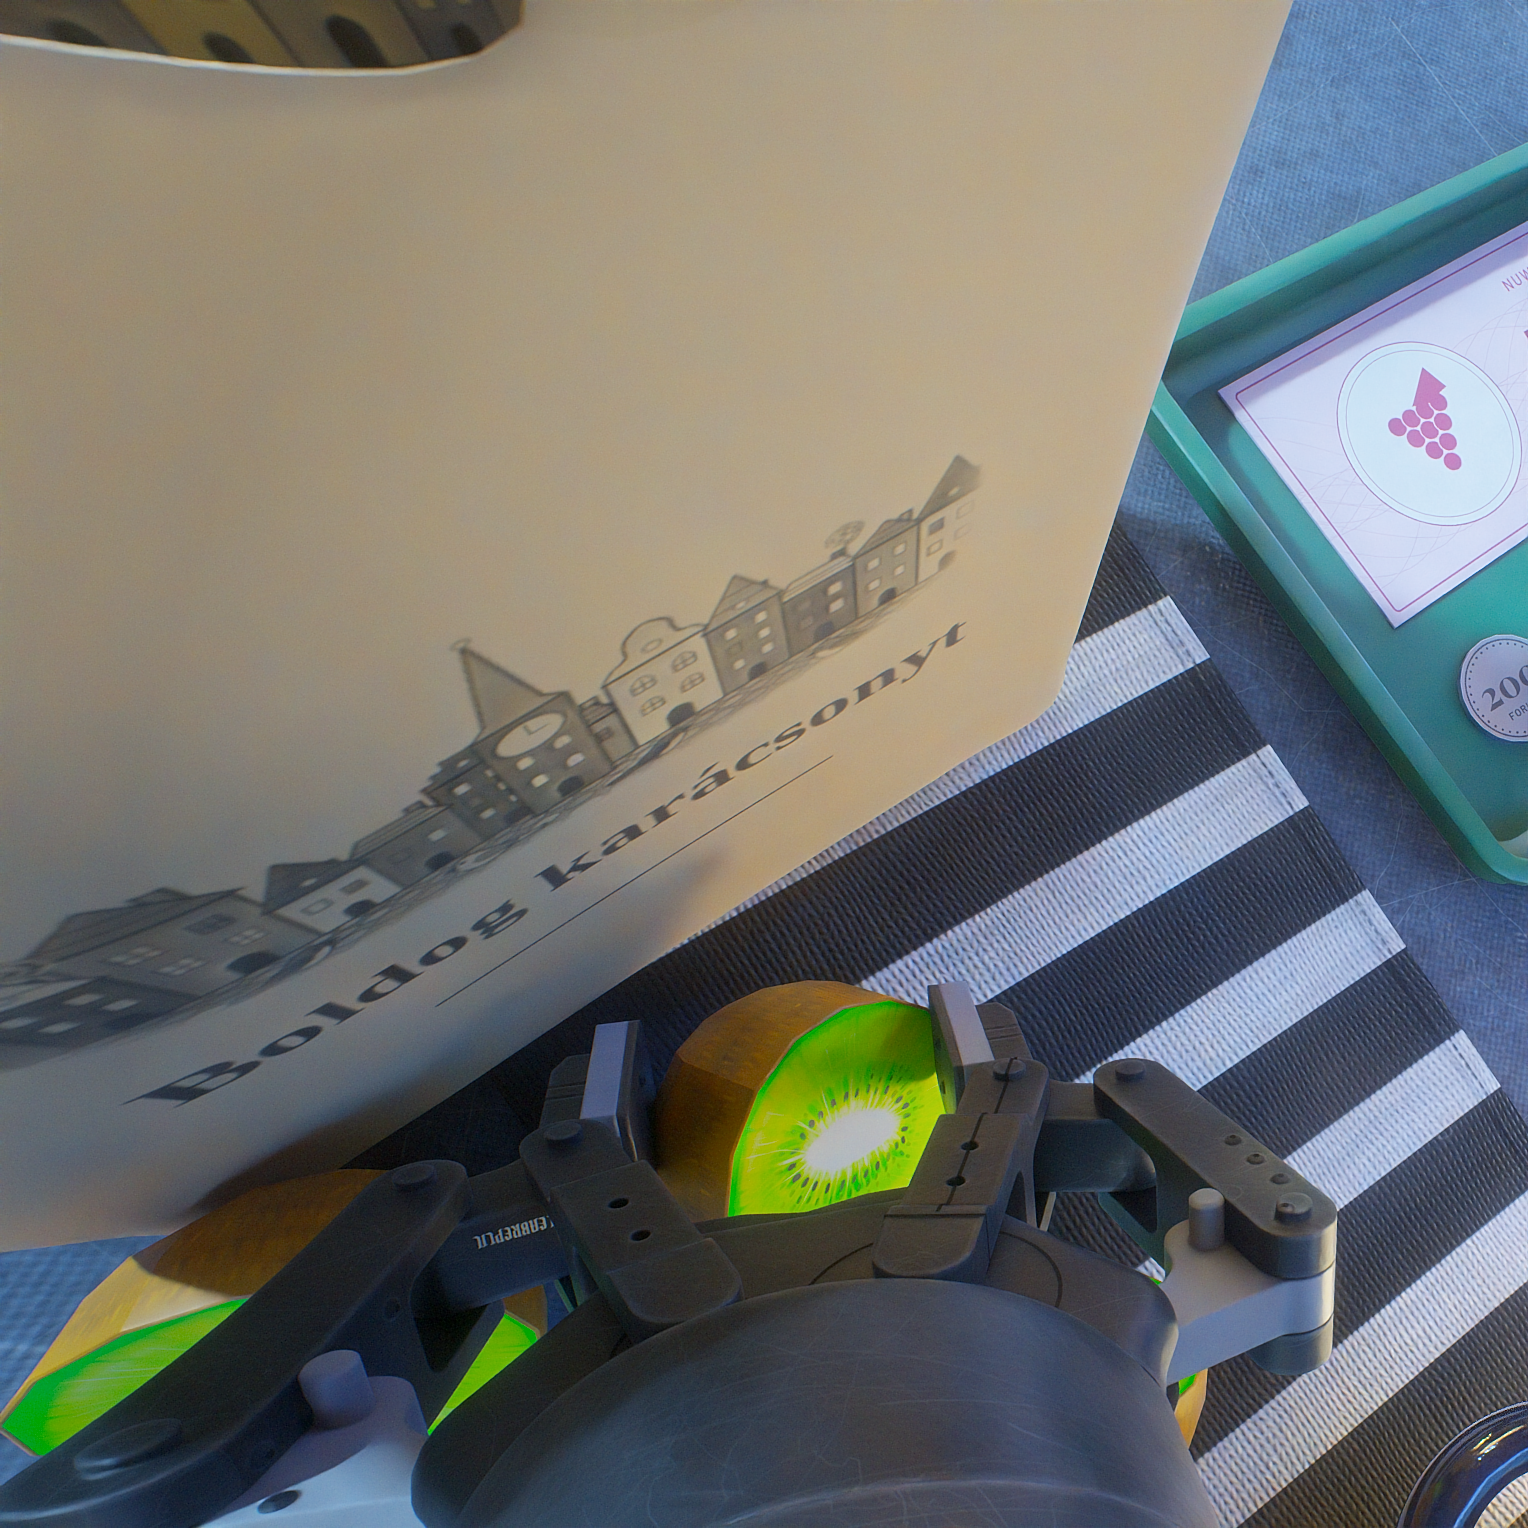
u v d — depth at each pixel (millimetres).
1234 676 324
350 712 124
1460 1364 314
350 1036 194
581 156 87
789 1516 105
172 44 169
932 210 116
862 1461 111
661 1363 122
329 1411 151
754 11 86
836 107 98
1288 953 315
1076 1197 290
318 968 167
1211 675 318
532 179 86
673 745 183
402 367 93
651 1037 266
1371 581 335
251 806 127
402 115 79
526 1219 190
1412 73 368
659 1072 266
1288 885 317
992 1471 114
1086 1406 129
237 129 77
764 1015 232
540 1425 122
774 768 220
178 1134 189
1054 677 283
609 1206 174
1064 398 169
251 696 113
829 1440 112
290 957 160
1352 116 359
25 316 81
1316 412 336
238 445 91
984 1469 113
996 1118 199
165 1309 196
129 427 87
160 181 77
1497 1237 322
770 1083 224
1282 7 122
